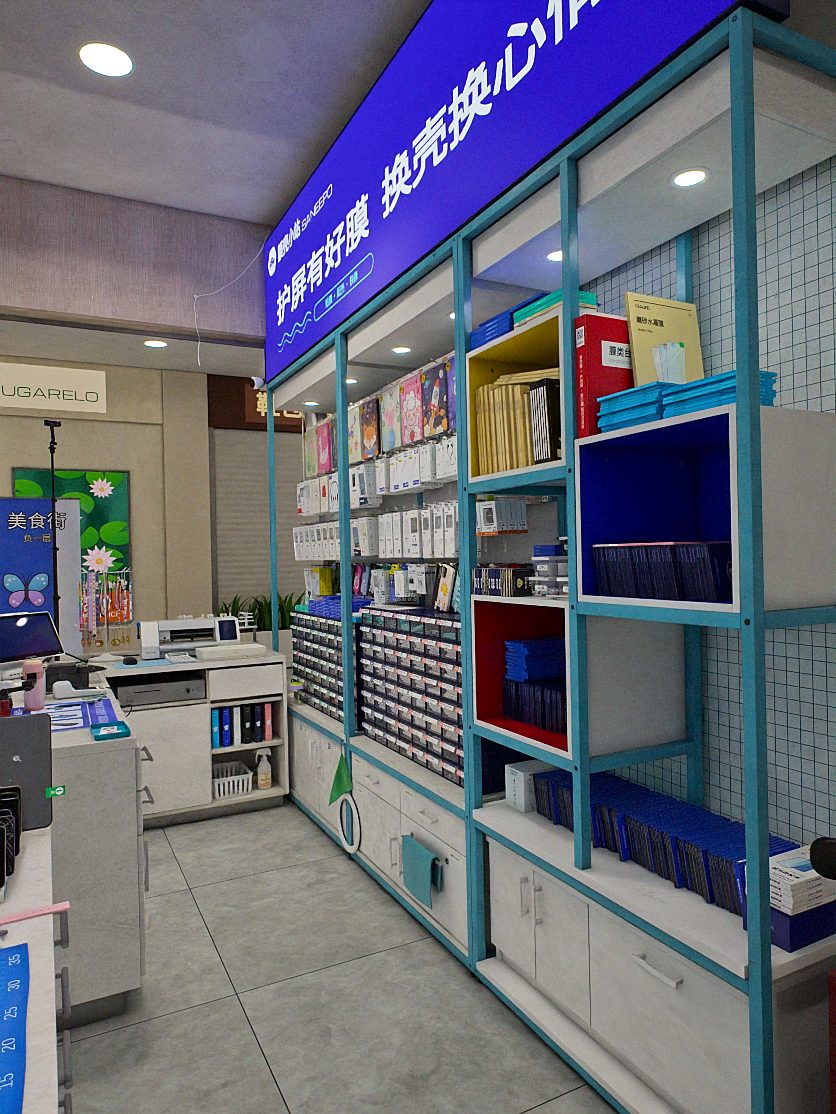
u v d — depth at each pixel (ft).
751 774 4.406
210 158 11.274
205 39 8.691
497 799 7.653
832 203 5.403
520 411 6.541
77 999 6.708
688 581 4.939
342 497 10.313
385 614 9.548
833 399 5.429
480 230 7.097
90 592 12.078
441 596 8.977
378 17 8.397
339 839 10.714
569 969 6.210
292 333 12.161
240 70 9.257
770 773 5.970
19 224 11.727
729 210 6.096
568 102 5.769
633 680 6.235
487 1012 6.848
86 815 6.752
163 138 10.712
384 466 10.254
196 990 7.299
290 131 10.606
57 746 6.688
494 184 6.722
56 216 11.973
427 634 8.688
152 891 9.504
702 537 6.348
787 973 4.490
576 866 5.893
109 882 6.838
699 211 5.981
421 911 8.399
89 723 7.559
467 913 7.456
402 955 7.854
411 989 7.236
